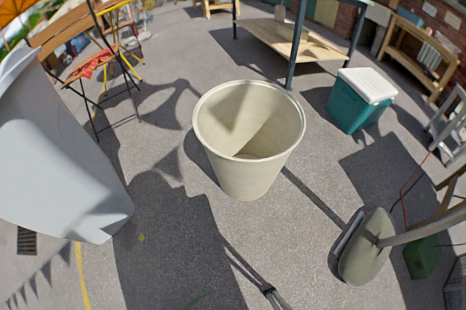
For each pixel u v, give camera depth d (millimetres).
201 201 732
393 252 498
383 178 733
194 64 1418
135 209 706
